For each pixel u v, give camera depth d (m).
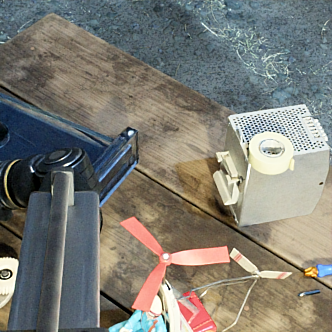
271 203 1.121
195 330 0.958
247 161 1.050
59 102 1.284
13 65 1.336
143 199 1.163
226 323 1.035
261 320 1.041
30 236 0.766
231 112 1.295
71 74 1.330
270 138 1.050
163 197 1.168
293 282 1.084
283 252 1.116
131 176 1.190
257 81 2.585
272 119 1.127
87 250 0.746
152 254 1.099
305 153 1.063
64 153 0.943
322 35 2.765
